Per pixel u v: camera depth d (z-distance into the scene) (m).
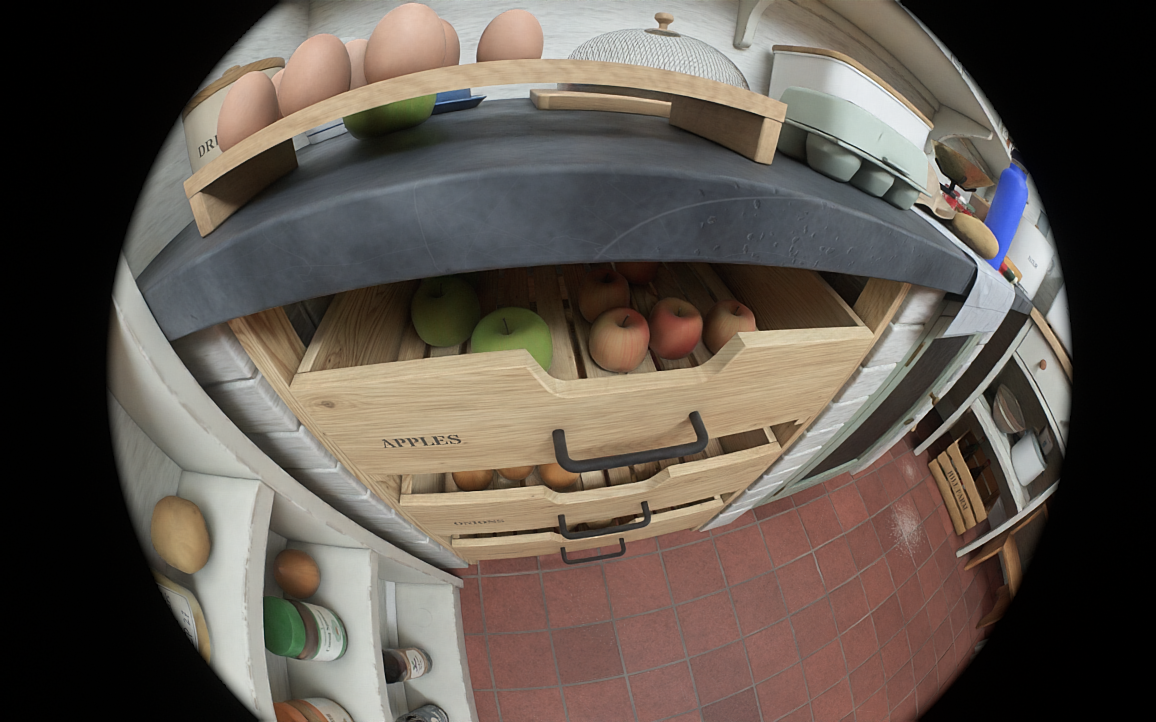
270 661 0.160
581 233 0.126
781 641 0.604
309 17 0.184
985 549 0.528
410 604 0.573
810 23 0.326
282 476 0.210
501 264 0.129
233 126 0.067
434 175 0.098
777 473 0.569
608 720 0.486
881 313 0.277
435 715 0.361
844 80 0.284
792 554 0.781
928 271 0.171
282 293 0.108
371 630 0.268
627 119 0.227
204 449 0.137
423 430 0.262
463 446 0.290
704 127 0.186
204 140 0.094
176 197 0.118
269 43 0.141
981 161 0.472
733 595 0.713
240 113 0.065
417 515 0.414
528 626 0.653
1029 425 0.522
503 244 0.123
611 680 0.566
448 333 0.390
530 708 0.500
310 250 0.100
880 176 0.170
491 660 0.579
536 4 0.326
